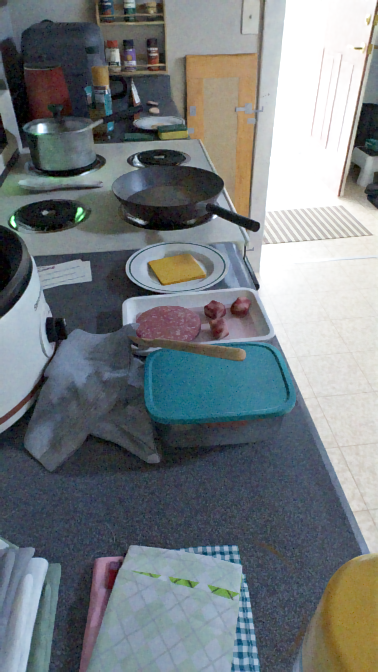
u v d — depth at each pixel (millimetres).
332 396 1823
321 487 482
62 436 537
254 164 2185
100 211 1057
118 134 1571
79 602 397
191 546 434
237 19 1823
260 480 490
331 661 168
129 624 367
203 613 373
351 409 1767
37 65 1404
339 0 3121
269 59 1910
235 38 1863
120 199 972
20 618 356
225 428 547
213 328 664
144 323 691
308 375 1920
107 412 547
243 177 2167
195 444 529
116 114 1333
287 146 4469
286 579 409
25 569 403
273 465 504
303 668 204
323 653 174
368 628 172
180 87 1954
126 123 1688
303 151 4031
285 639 372
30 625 366
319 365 1968
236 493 478
